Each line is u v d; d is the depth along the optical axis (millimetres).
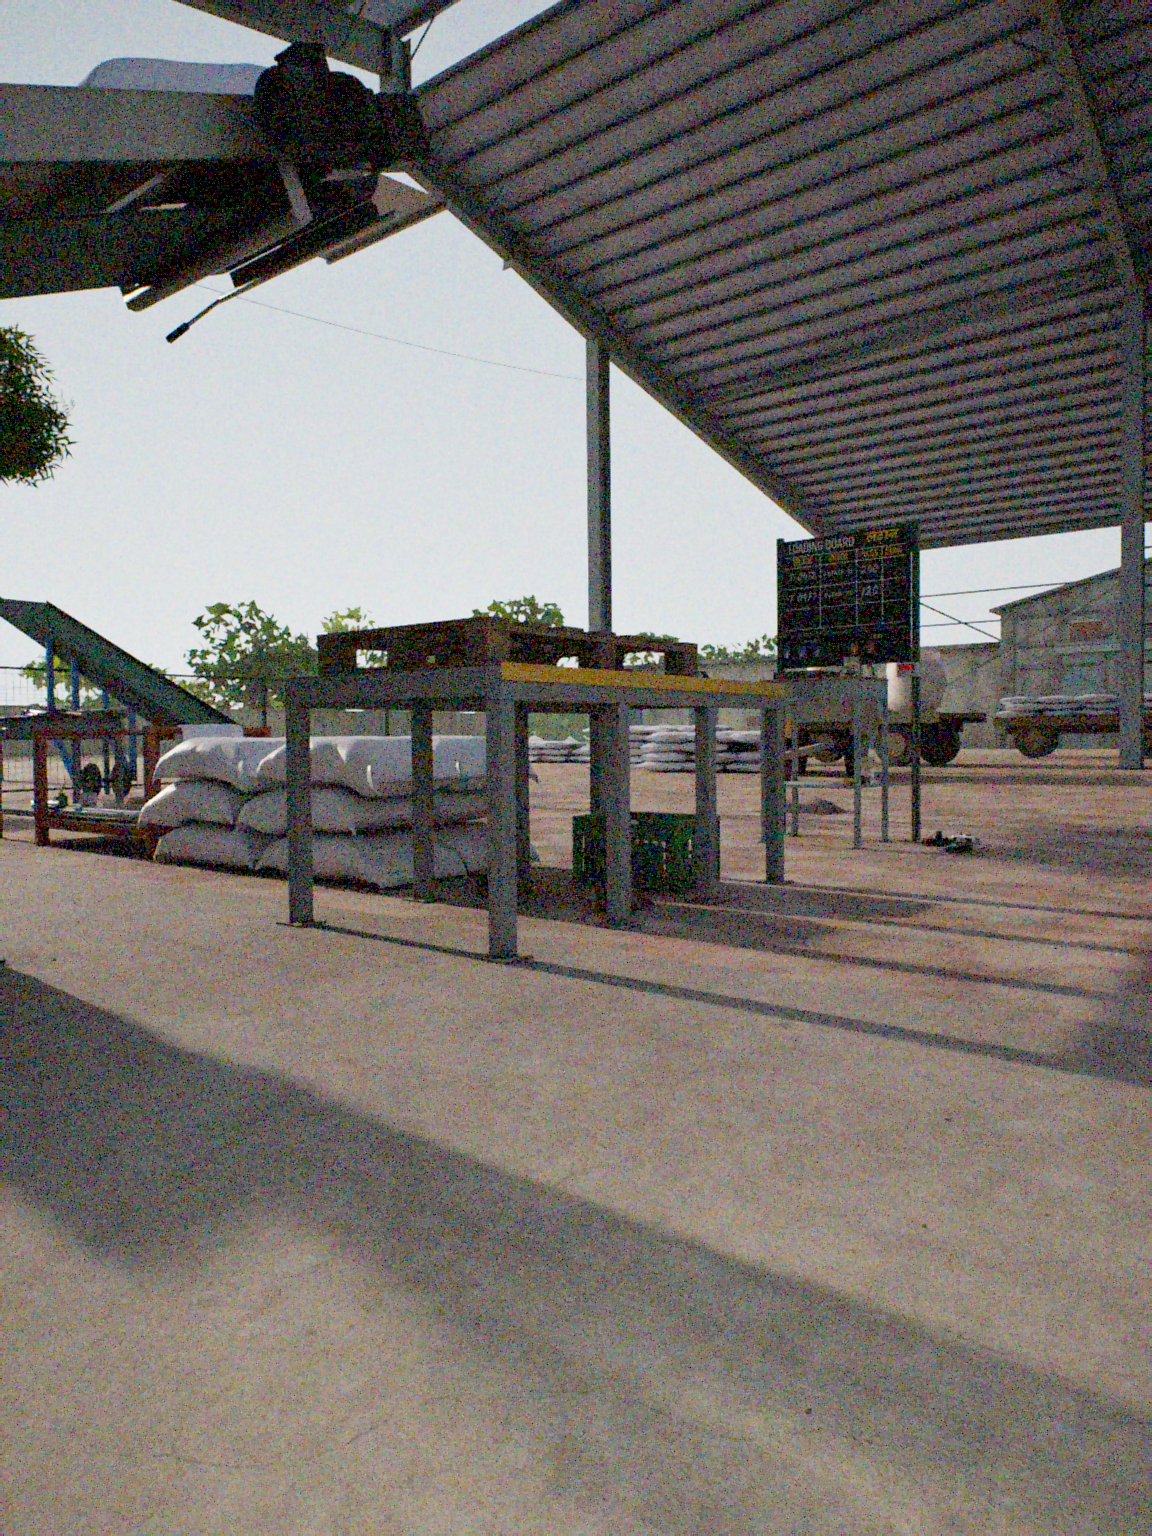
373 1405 937
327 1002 2371
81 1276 1168
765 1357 1003
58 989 2523
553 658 4217
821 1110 1659
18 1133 1597
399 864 4161
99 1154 1513
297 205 2335
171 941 3111
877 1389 952
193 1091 1780
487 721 2798
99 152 1959
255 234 2420
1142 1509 802
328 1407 935
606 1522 795
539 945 2993
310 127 2162
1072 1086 1758
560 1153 1499
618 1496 822
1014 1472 844
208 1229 1277
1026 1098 1703
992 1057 1920
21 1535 788
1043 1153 1480
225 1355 1015
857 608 5899
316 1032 2130
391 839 4307
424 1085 1798
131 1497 826
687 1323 1062
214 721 9906
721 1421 910
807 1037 2058
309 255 2788
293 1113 1670
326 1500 821
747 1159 1470
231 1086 1803
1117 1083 1771
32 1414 929
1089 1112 1638
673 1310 1086
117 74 2208
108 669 10525
